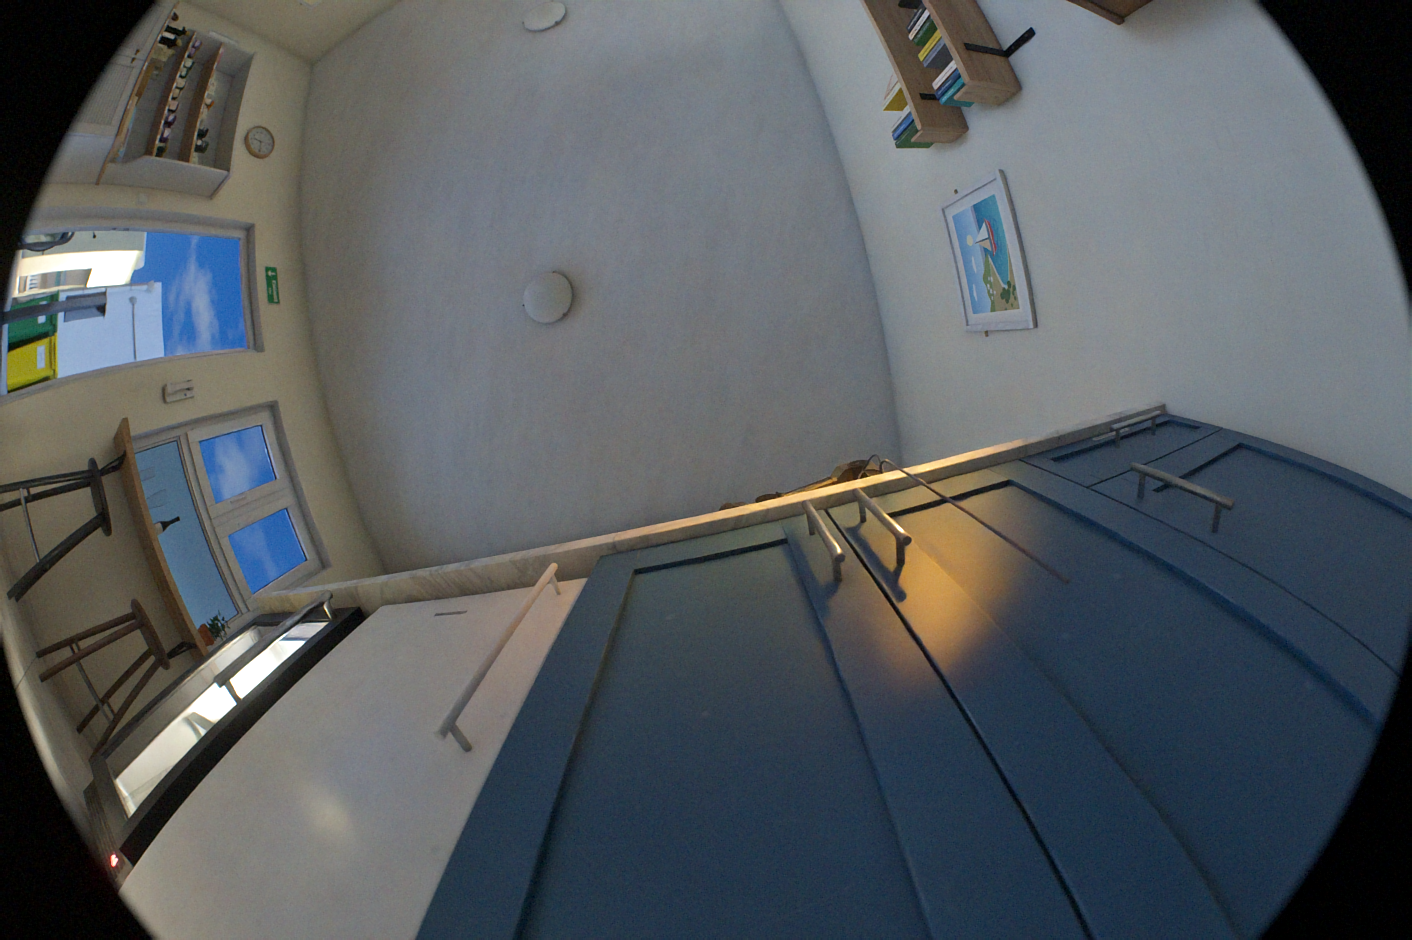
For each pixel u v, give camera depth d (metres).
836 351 2.208
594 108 1.828
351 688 0.401
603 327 2.186
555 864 0.182
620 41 1.685
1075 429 0.594
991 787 0.164
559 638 0.440
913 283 1.668
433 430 2.340
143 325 1.949
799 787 0.219
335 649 0.508
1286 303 0.190
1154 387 0.595
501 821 0.209
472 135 1.841
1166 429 0.514
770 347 2.209
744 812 0.210
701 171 1.950
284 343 1.883
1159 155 0.346
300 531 1.965
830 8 1.178
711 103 1.827
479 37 1.602
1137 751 0.132
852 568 0.447
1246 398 0.340
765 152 1.912
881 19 0.786
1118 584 0.270
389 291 2.097
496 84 1.740
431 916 0.125
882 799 0.192
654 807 0.224
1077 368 0.852
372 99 1.669
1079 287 0.754
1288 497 0.188
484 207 1.982
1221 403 0.409
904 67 0.843
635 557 0.617
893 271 1.821
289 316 1.915
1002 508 0.483
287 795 0.205
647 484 2.418
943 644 0.294
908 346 1.914
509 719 0.342
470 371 2.245
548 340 2.203
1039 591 0.314
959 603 0.334
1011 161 0.798
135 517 0.696
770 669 0.339
